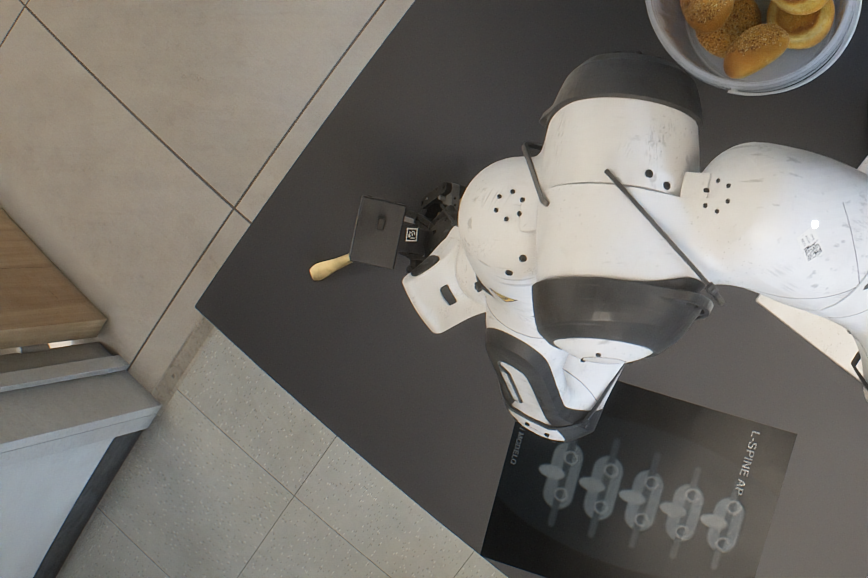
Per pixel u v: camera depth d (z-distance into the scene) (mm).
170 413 2253
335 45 2293
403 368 1503
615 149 931
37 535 2049
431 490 1493
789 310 1486
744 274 940
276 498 2242
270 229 1514
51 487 1997
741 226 920
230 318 1508
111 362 2205
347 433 1498
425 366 1503
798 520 1489
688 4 1457
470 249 1000
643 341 916
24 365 1950
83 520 2225
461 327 1505
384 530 2238
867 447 1493
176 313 2264
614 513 1490
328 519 2239
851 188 968
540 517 1491
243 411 2253
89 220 2276
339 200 1516
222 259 2270
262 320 1507
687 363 1501
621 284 903
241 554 2236
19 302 2014
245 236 1514
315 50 2292
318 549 2236
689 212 937
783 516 1489
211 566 2234
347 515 2240
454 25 1527
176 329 2263
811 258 939
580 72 967
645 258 914
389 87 1523
